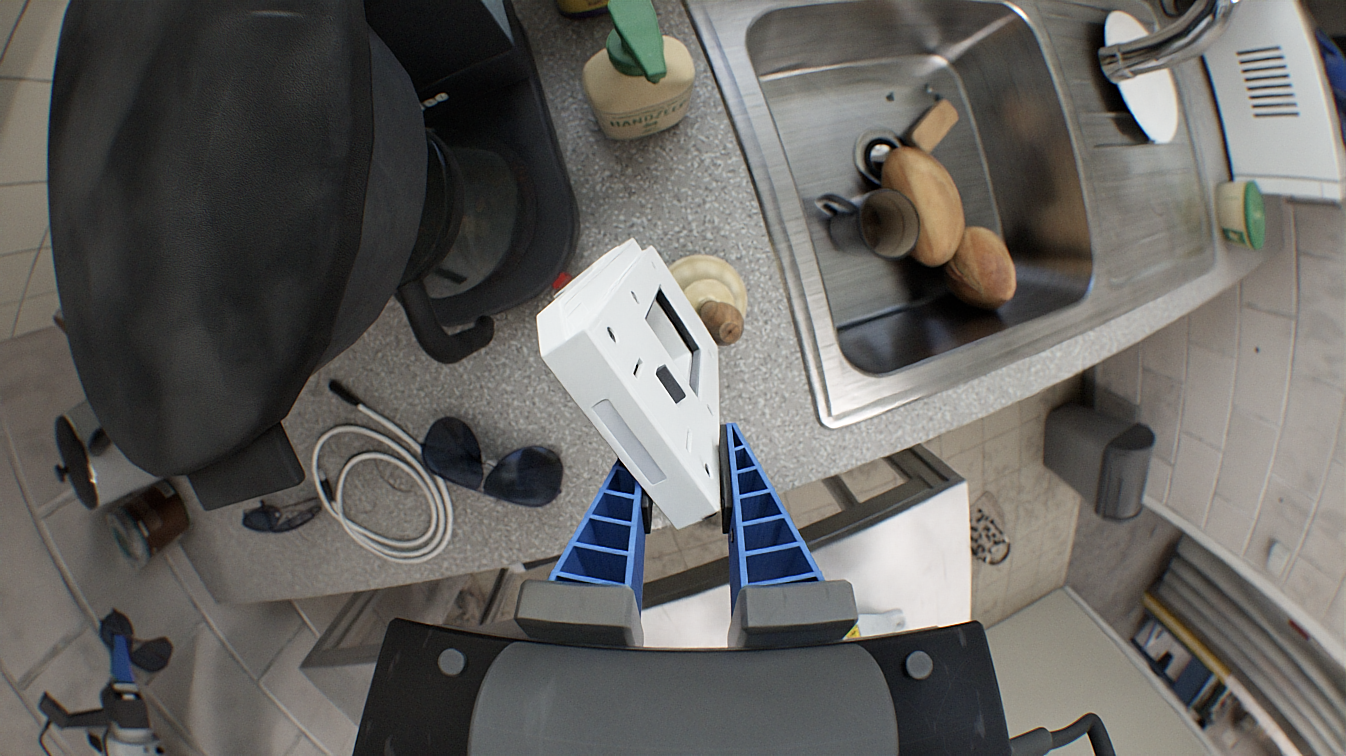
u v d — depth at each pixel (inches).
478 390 16.58
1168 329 33.25
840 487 43.72
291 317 3.07
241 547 19.43
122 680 8.13
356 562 19.17
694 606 18.94
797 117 19.56
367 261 4.35
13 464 7.41
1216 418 26.67
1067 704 43.55
